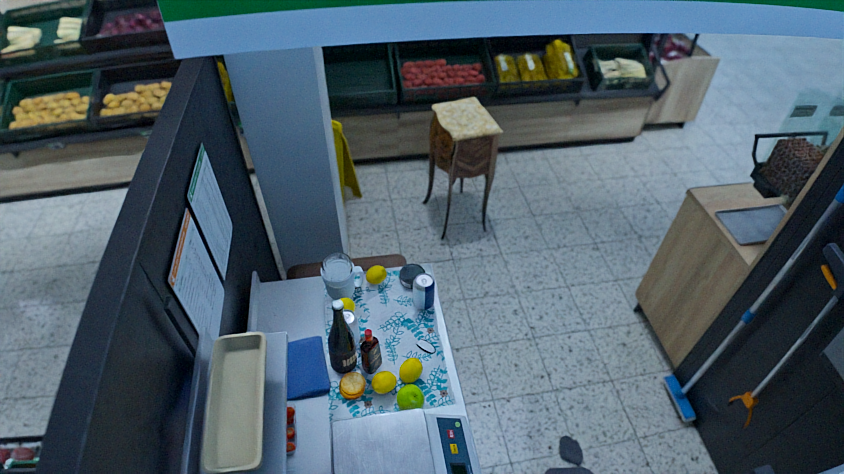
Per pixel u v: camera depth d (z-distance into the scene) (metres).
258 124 1.607
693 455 2.056
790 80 4.692
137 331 0.759
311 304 1.513
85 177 3.111
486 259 2.866
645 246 2.961
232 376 0.949
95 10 2.807
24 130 2.696
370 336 1.238
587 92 3.276
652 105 3.668
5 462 1.652
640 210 3.194
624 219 3.129
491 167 2.680
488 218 3.115
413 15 0.867
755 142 1.676
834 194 1.351
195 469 0.824
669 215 3.165
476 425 2.161
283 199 1.855
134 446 0.691
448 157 2.626
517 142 3.521
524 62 3.216
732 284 1.848
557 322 2.558
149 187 0.893
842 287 1.299
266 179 1.774
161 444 0.785
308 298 1.529
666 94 3.611
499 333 2.505
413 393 1.236
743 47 5.217
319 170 1.784
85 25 2.691
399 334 1.439
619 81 3.177
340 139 2.775
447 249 2.918
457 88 3.136
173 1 0.775
